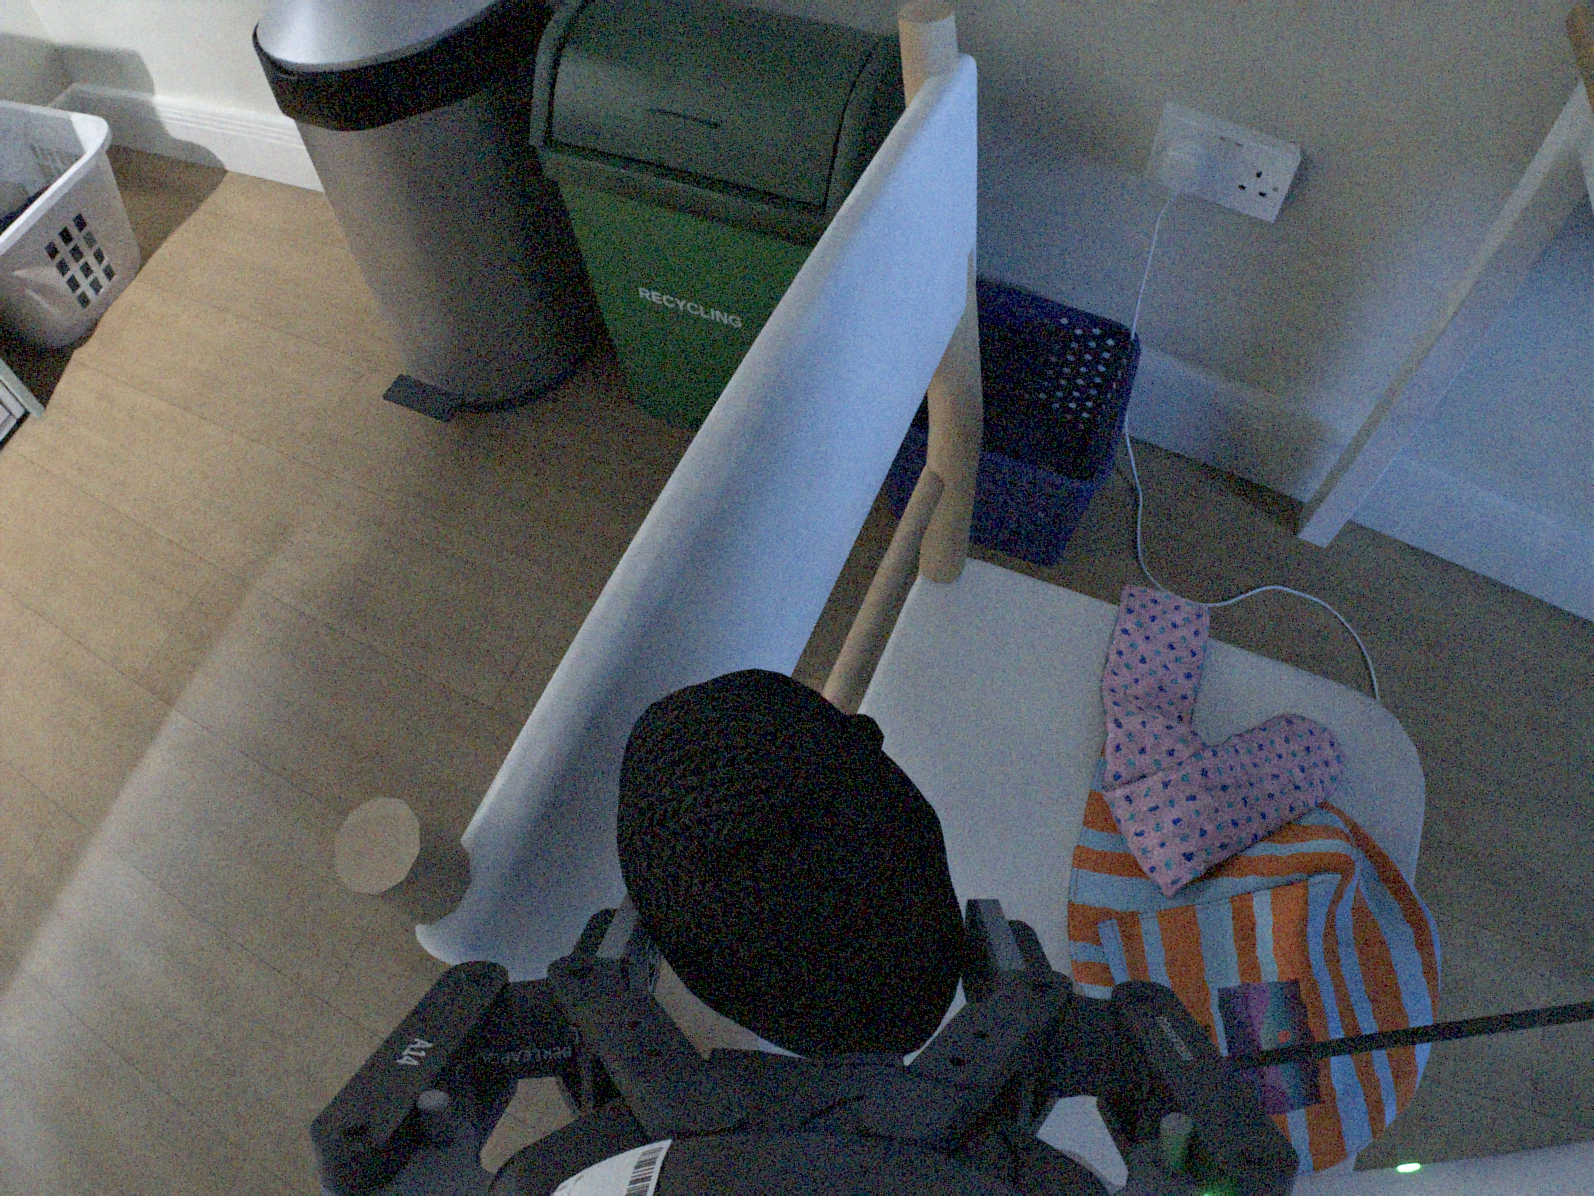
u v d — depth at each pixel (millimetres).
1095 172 1002
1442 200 833
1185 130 884
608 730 237
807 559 343
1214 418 1198
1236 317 1076
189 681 1106
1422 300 935
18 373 1383
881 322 345
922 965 189
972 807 585
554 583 1179
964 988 206
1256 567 1191
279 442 1292
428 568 1189
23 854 982
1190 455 1272
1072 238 1090
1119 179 996
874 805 190
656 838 186
